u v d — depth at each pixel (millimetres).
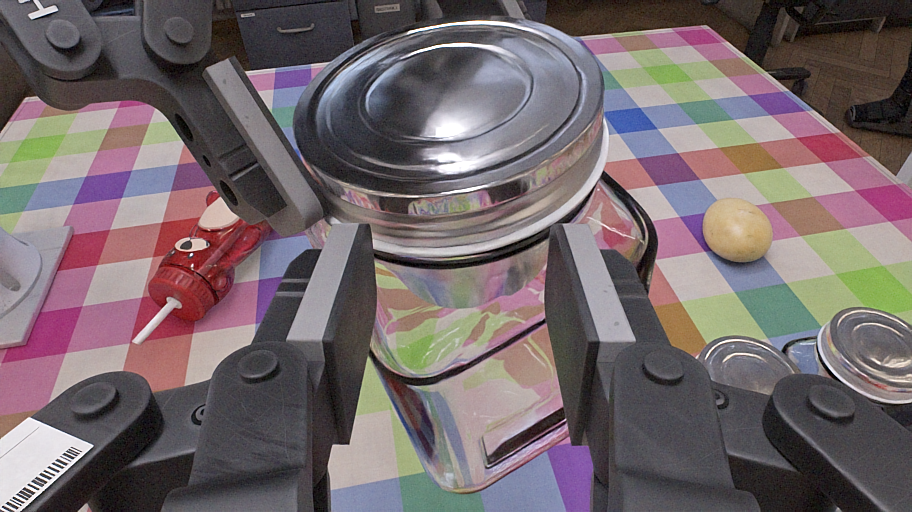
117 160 801
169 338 570
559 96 121
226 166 113
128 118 885
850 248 648
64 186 759
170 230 690
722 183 739
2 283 588
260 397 67
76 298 611
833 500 59
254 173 116
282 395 68
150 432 67
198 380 534
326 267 94
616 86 930
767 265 630
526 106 120
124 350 560
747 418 70
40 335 575
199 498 50
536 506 445
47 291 616
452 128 118
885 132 2117
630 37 1067
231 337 570
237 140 114
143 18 102
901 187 728
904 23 2836
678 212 698
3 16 90
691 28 1095
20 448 60
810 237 662
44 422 64
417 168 111
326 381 81
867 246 650
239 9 2042
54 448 60
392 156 114
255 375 68
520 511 442
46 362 550
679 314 582
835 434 62
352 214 120
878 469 58
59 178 773
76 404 64
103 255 660
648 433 62
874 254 640
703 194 723
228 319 587
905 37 2746
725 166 766
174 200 732
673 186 736
